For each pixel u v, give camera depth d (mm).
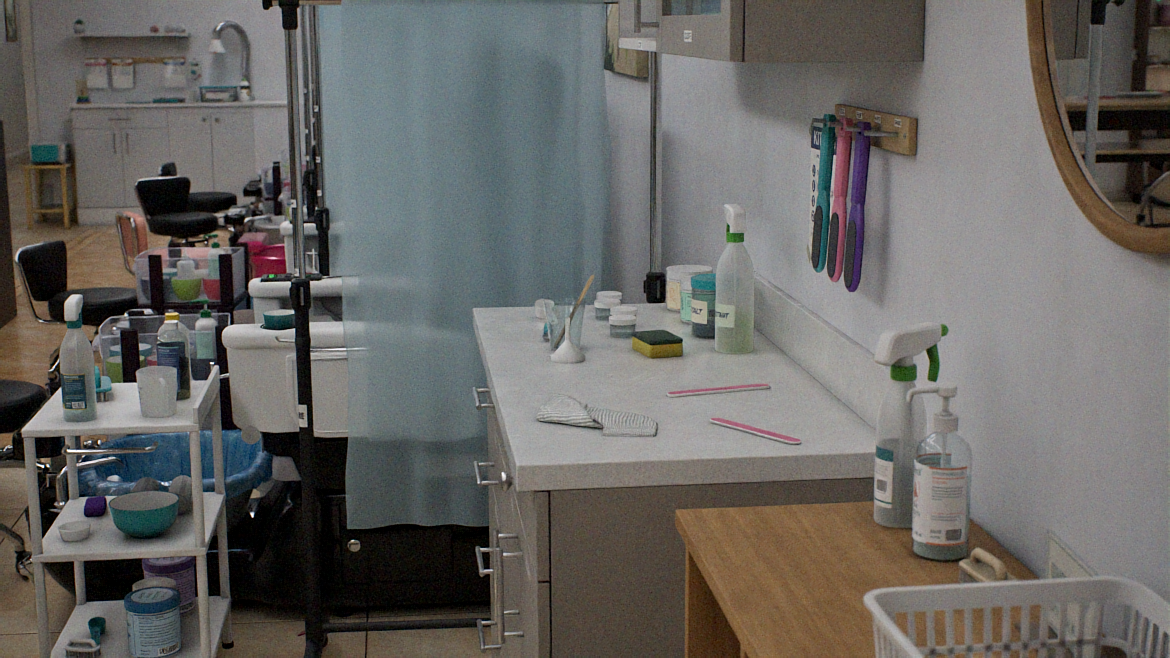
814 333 2640
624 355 2840
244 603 4158
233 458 4399
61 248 6662
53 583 4314
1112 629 1590
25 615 4083
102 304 6395
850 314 2486
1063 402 1693
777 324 2897
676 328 3085
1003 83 1835
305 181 5986
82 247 10710
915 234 2162
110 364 4506
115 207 11918
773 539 1851
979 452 1945
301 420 3532
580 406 2383
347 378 3763
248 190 9964
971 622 1386
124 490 3925
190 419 3381
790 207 2847
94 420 3377
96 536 3477
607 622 2206
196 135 11819
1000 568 1649
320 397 3764
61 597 4209
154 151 11805
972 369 1961
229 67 12005
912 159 2166
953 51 1996
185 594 3717
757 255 3120
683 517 1934
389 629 3647
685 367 2740
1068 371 1678
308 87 5944
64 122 11940
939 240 2067
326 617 4057
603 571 2191
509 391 2571
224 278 5896
